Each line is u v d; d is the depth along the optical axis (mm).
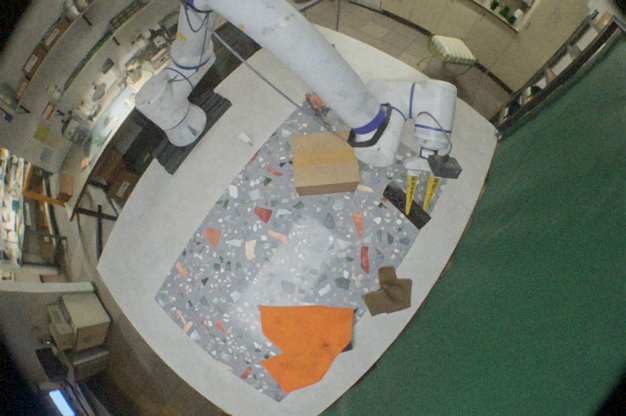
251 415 557
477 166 803
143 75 1142
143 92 525
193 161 813
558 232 284
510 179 608
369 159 493
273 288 700
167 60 1161
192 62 545
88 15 470
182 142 756
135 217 757
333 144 678
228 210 763
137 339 1364
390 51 2105
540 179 425
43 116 540
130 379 1194
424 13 1908
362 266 717
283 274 712
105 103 1108
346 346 614
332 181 650
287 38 265
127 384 1158
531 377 143
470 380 266
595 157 208
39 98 459
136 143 1549
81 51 649
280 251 730
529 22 996
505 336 276
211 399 569
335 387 606
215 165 807
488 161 810
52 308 681
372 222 751
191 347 633
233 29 1378
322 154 670
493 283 426
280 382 607
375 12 2333
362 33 2184
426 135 470
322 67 312
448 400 262
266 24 241
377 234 742
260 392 594
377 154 455
